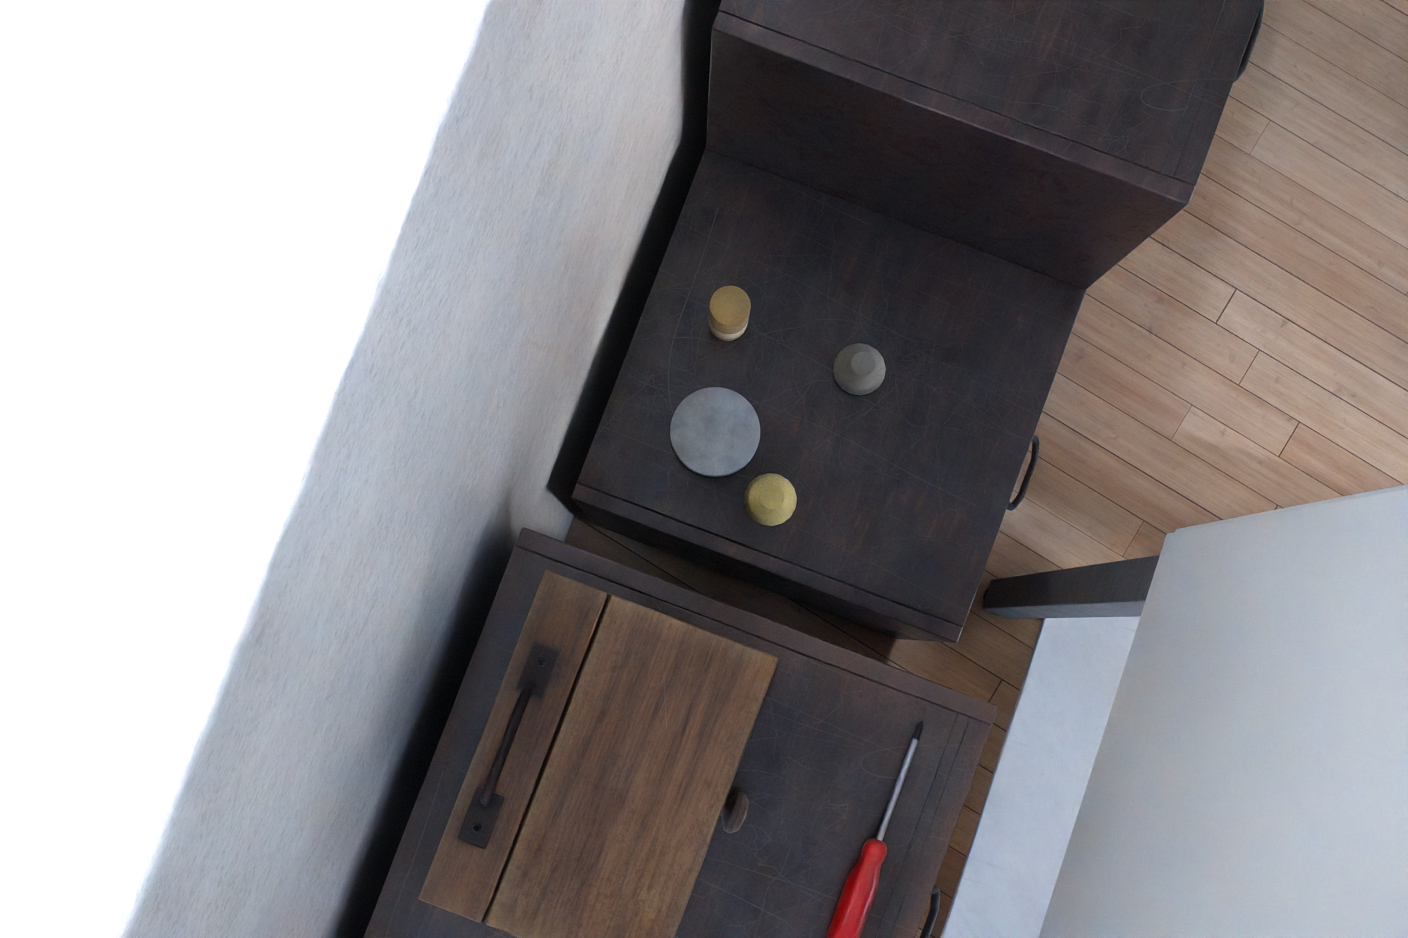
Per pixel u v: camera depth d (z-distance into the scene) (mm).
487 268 1075
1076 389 2377
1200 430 2373
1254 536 1209
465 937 1484
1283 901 944
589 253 1517
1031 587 2038
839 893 1488
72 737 626
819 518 1862
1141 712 1342
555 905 1280
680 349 1875
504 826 1283
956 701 1500
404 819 1734
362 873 1569
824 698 1500
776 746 1497
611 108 1330
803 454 1867
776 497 1813
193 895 918
